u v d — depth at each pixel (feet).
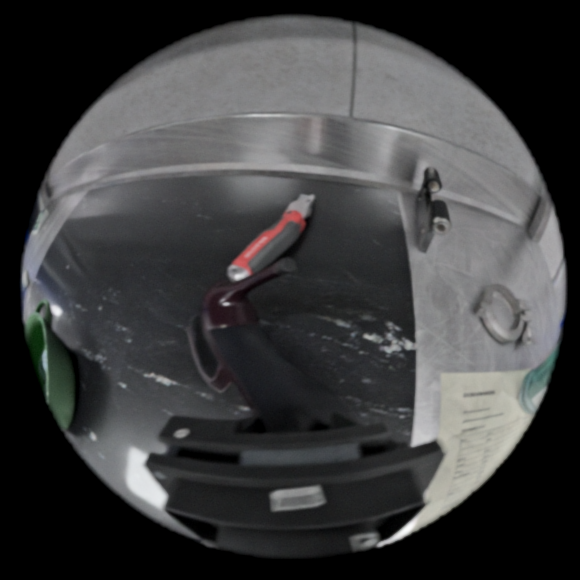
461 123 0.824
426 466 0.203
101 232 1.064
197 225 1.036
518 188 0.910
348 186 1.175
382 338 0.749
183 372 0.692
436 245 0.968
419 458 0.199
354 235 0.986
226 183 1.207
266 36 0.653
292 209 1.022
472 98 0.654
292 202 1.071
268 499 0.185
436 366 0.690
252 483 0.203
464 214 1.101
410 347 0.728
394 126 0.944
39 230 1.230
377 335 0.755
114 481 0.431
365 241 0.968
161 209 1.119
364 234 0.990
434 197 1.156
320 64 0.780
